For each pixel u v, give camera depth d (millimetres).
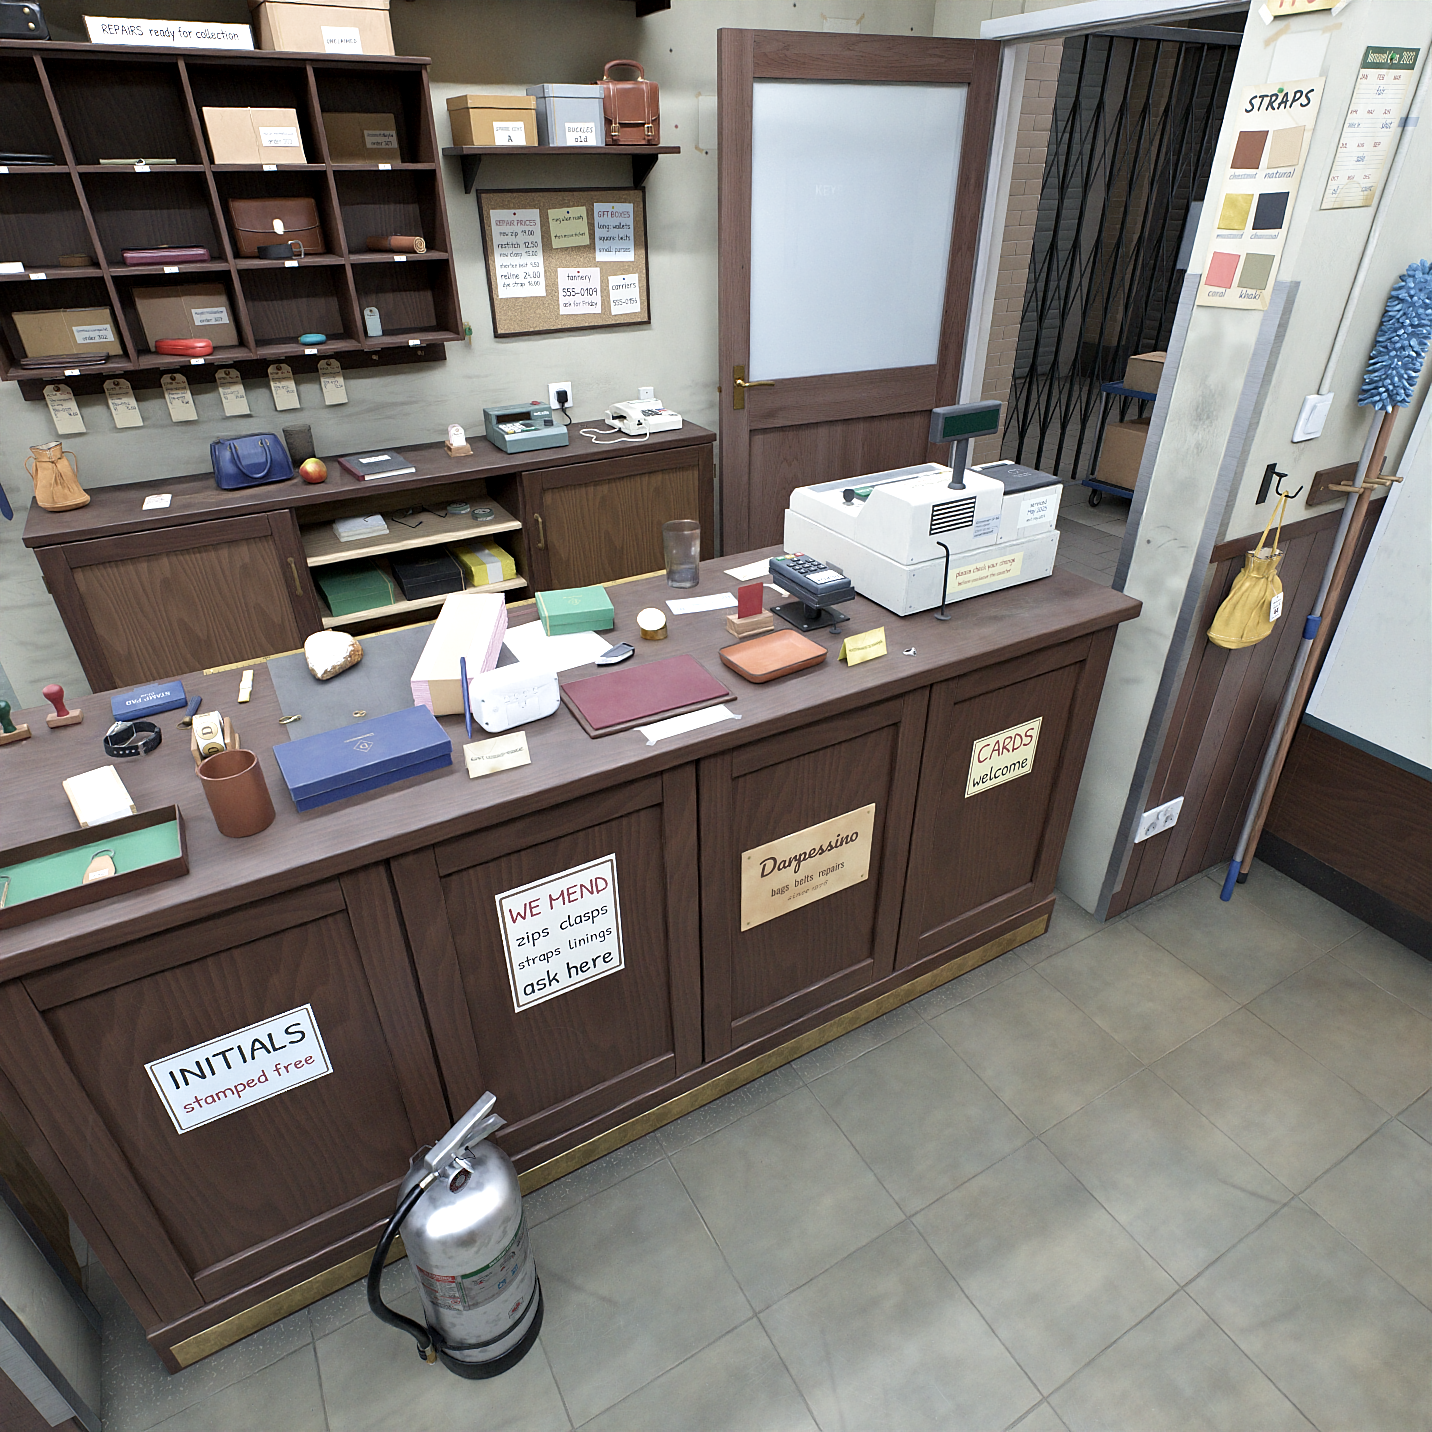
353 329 2612
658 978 1657
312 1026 1319
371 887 1247
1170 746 2092
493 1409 1430
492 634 1582
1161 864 2354
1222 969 2197
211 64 2167
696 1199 1719
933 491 1704
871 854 1811
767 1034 1892
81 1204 1256
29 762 1362
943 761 1768
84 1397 1391
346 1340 1517
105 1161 1233
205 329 2530
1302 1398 1432
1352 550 2001
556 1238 1659
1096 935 2299
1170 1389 1445
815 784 1632
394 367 2891
